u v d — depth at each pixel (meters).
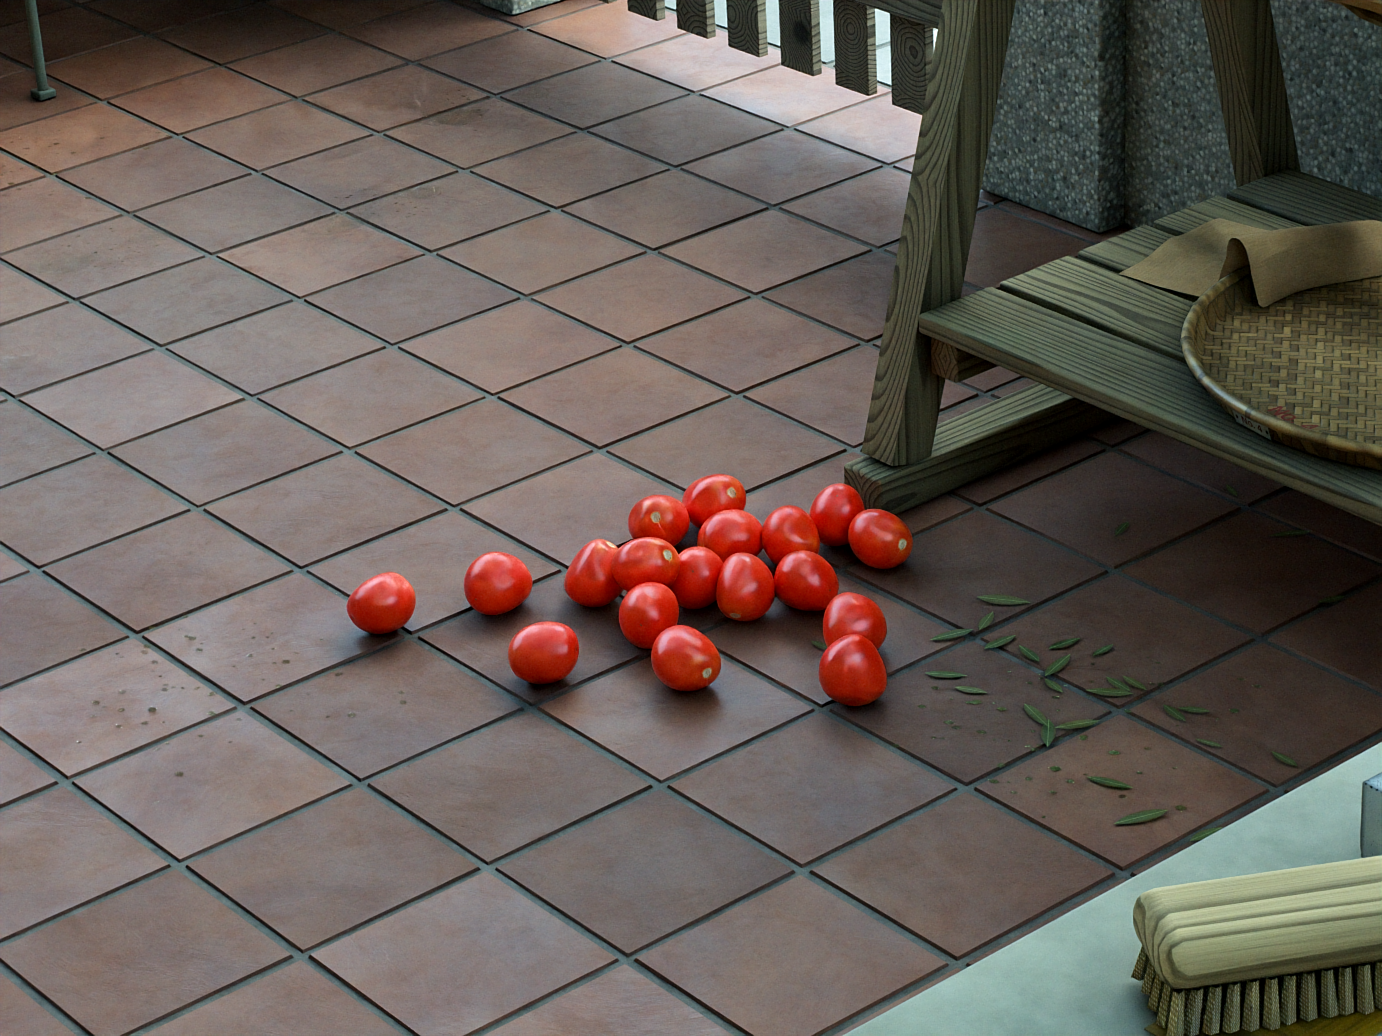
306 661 3.487
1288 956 1.489
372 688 3.433
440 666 3.466
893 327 3.665
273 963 3.015
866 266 4.308
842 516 3.605
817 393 3.987
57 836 3.217
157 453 3.932
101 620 3.586
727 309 4.211
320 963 3.013
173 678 3.470
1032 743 3.279
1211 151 4.214
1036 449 3.815
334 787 3.270
